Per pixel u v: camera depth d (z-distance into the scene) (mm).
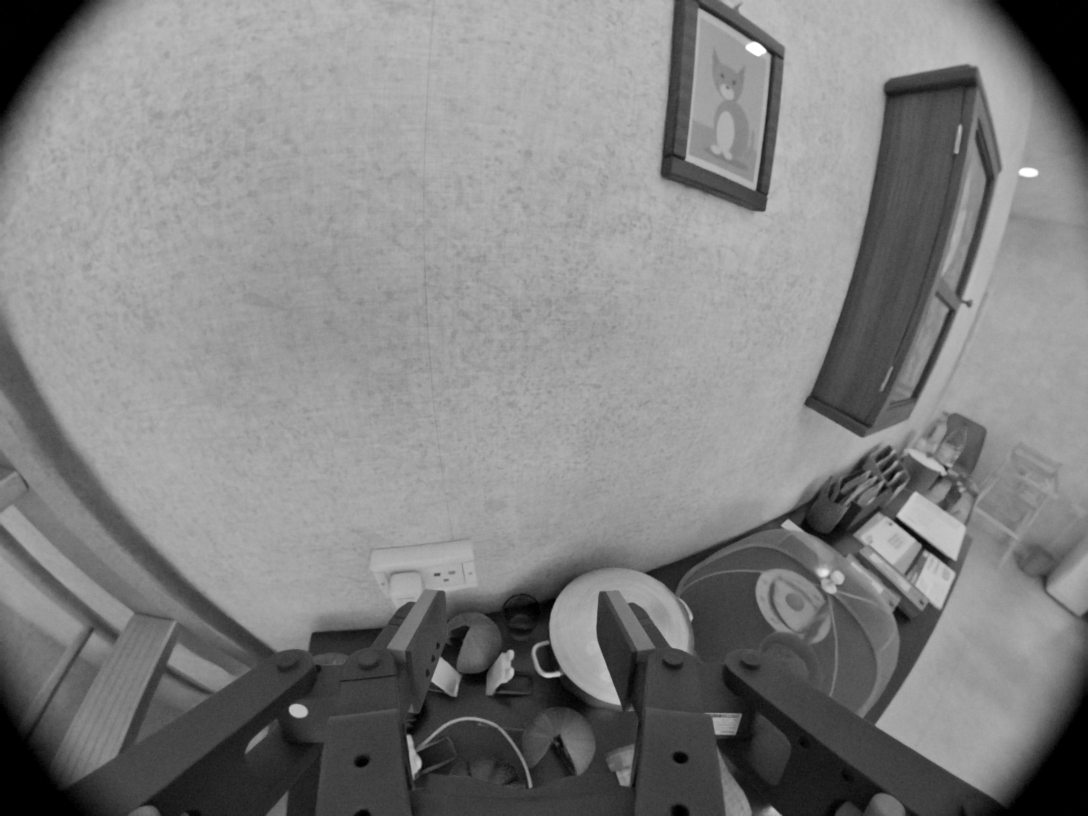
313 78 119
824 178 253
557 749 276
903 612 380
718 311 302
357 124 145
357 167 159
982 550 1208
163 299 146
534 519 372
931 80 143
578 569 466
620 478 382
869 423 347
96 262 110
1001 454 1288
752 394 388
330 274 188
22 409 110
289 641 376
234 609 309
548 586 468
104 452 166
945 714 518
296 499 263
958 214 192
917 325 266
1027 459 1042
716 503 504
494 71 150
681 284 274
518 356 264
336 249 181
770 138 204
